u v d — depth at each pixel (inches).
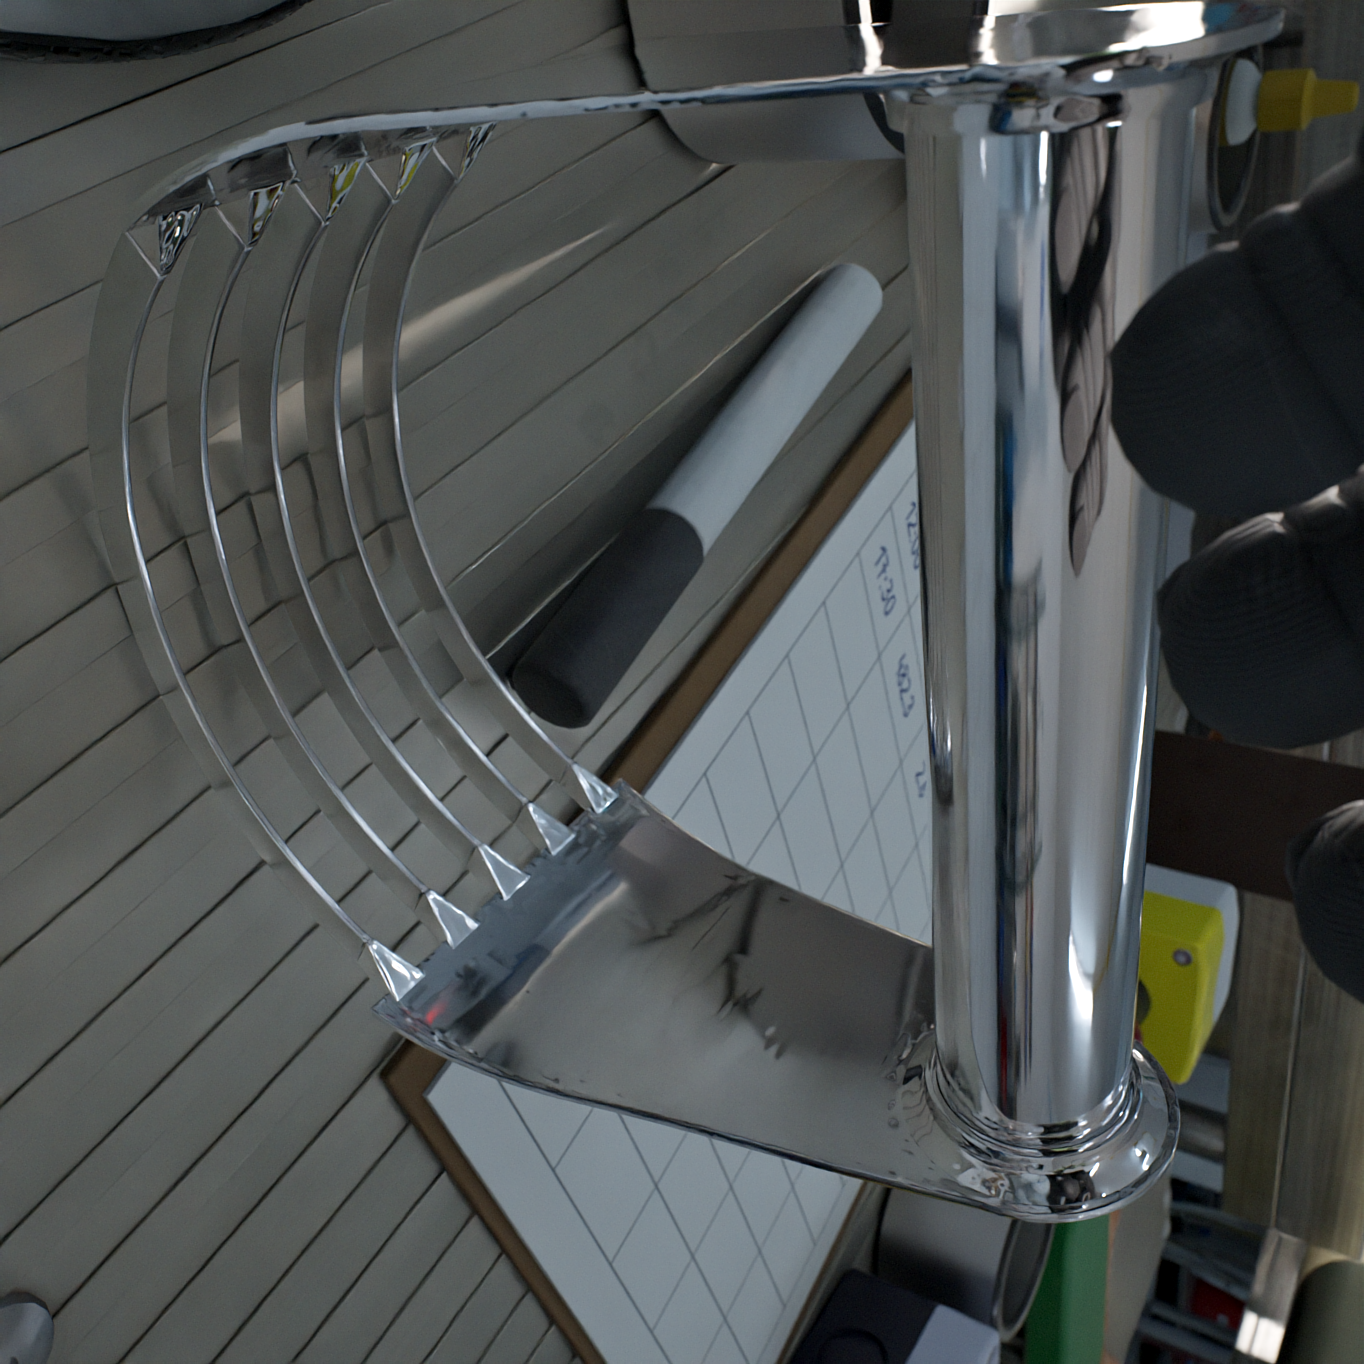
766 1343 15.14
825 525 12.86
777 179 11.25
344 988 8.60
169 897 7.32
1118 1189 5.77
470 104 4.23
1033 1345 22.24
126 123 6.28
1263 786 24.89
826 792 13.85
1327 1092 35.44
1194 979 20.98
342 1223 8.94
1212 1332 209.41
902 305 13.70
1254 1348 40.57
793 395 10.85
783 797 13.03
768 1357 15.27
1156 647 4.79
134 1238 7.50
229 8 6.19
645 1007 7.08
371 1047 8.92
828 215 12.02
